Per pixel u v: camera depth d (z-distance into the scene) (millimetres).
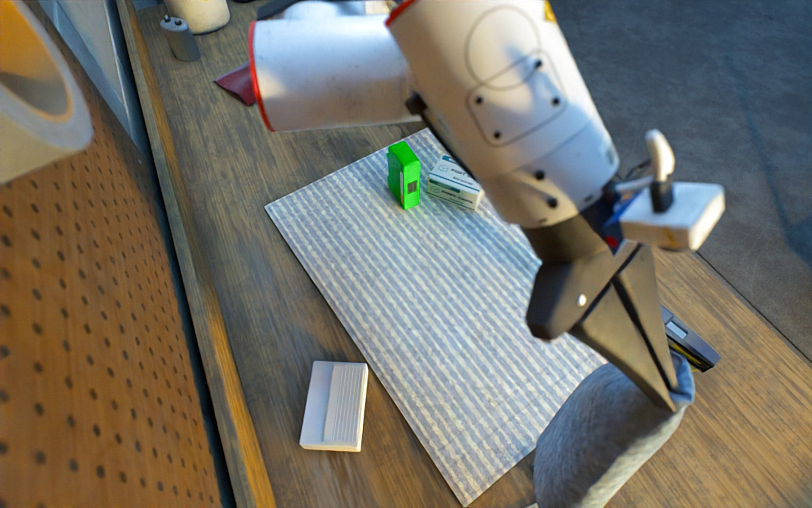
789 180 2092
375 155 920
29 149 183
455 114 241
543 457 514
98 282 360
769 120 2332
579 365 667
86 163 441
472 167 265
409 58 240
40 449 221
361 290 741
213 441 563
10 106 169
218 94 1044
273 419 629
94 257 372
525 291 738
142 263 485
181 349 497
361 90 313
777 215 1974
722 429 619
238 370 669
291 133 966
